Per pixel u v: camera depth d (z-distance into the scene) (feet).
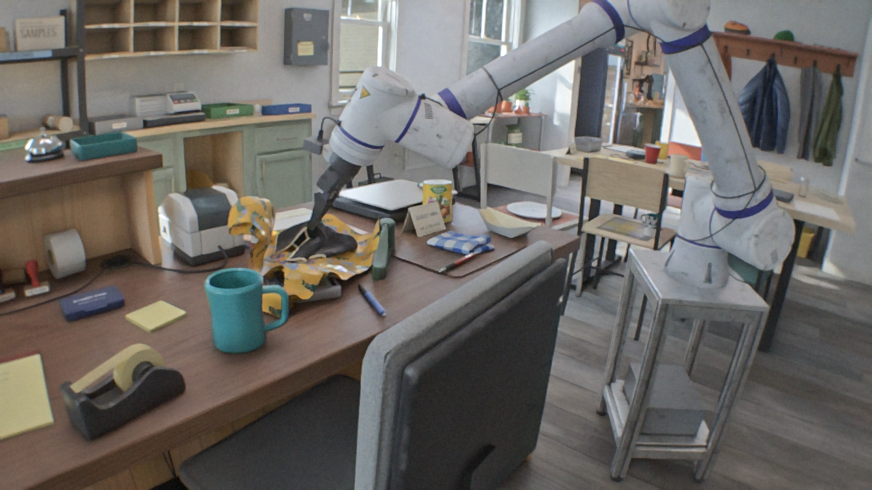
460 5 14.479
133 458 1.705
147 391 1.857
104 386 1.825
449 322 1.863
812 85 11.493
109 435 1.700
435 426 1.835
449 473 2.150
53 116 6.799
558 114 17.369
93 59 7.029
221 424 2.007
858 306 9.208
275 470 2.904
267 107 9.257
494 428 2.476
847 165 10.616
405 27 13.108
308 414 3.403
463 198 15.609
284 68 10.759
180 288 2.971
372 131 3.040
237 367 2.244
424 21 13.568
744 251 3.741
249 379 2.165
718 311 4.143
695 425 4.780
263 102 10.544
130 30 7.118
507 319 2.092
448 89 3.509
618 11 3.375
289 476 2.891
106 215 3.344
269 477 2.836
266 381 2.164
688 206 4.423
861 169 10.094
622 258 11.316
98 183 3.236
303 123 9.767
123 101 8.280
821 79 11.305
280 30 10.384
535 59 3.446
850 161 10.246
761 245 3.635
